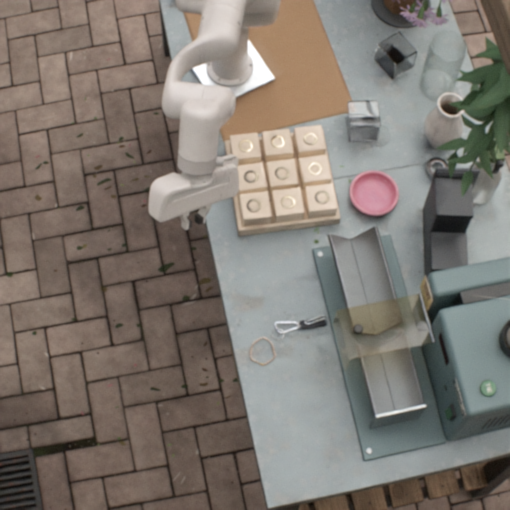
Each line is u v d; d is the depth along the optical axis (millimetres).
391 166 2795
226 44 2166
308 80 2890
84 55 3968
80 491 3353
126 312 3585
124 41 3993
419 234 2722
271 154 2718
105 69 3945
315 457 2501
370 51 2930
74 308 3594
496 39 1043
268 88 2878
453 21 2977
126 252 3672
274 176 2695
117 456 3400
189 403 3471
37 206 3727
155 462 3394
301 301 2649
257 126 2833
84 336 3550
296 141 2741
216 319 3581
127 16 4038
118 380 3501
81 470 3378
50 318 3572
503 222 2740
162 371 3510
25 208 3724
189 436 3429
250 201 2667
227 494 3359
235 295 2652
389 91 2882
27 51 3973
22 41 3990
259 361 2589
